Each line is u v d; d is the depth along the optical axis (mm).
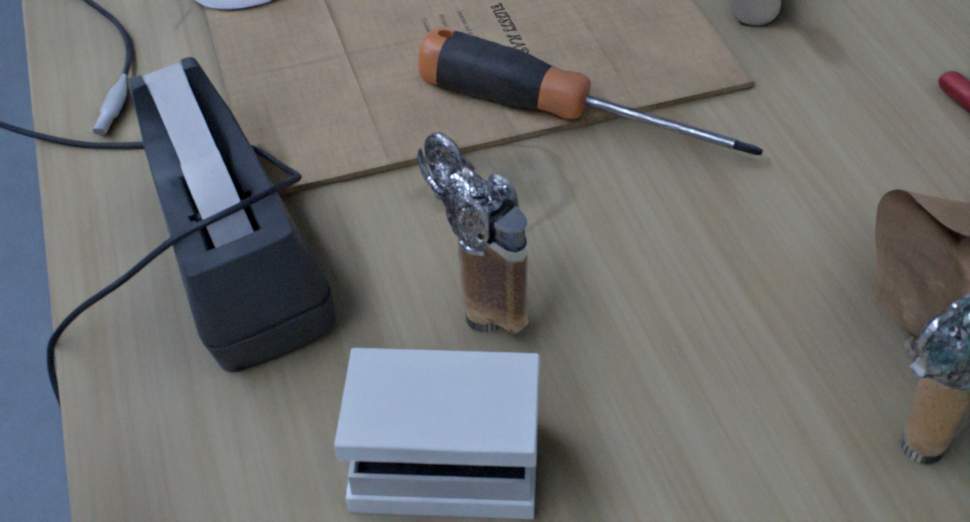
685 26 739
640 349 570
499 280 537
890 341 572
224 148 612
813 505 510
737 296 592
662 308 587
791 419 541
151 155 610
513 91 668
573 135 676
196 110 603
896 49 730
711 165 659
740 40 737
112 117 680
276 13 751
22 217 1916
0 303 1790
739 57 725
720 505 511
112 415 545
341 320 583
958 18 751
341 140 667
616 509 510
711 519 506
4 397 1670
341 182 651
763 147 669
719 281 599
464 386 492
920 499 512
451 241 620
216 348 543
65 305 591
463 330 578
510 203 526
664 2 757
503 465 477
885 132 677
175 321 583
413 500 500
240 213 558
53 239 622
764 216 631
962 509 509
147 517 508
